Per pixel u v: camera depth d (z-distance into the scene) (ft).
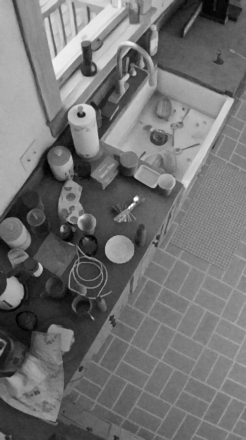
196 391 7.453
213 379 7.532
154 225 5.602
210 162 9.364
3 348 4.393
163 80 7.101
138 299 8.205
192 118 7.312
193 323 7.986
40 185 5.877
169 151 6.710
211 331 7.910
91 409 7.366
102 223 5.629
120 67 5.888
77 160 6.010
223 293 8.203
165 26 7.185
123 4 5.812
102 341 7.272
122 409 7.357
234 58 6.834
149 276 8.384
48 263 5.411
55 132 5.513
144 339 7.891
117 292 5.259
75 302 5.063
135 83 6.588
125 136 7.169
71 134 6.056
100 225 5.618
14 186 5.321
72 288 5.121
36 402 4.715
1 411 4.663
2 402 4.711
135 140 7.139
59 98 5.076
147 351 7.797
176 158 6.983
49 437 4.537
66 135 5.904
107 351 7.814
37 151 5.390
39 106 4.836
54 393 4.761
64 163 5.436
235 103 8.989
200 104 7.149
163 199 5.749
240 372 7.559
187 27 6.919
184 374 7.596
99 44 5.775
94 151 5.884
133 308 8.137
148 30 6.690
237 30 7.168
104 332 6.527
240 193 9.044
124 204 5.731
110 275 5.347
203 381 7.526
